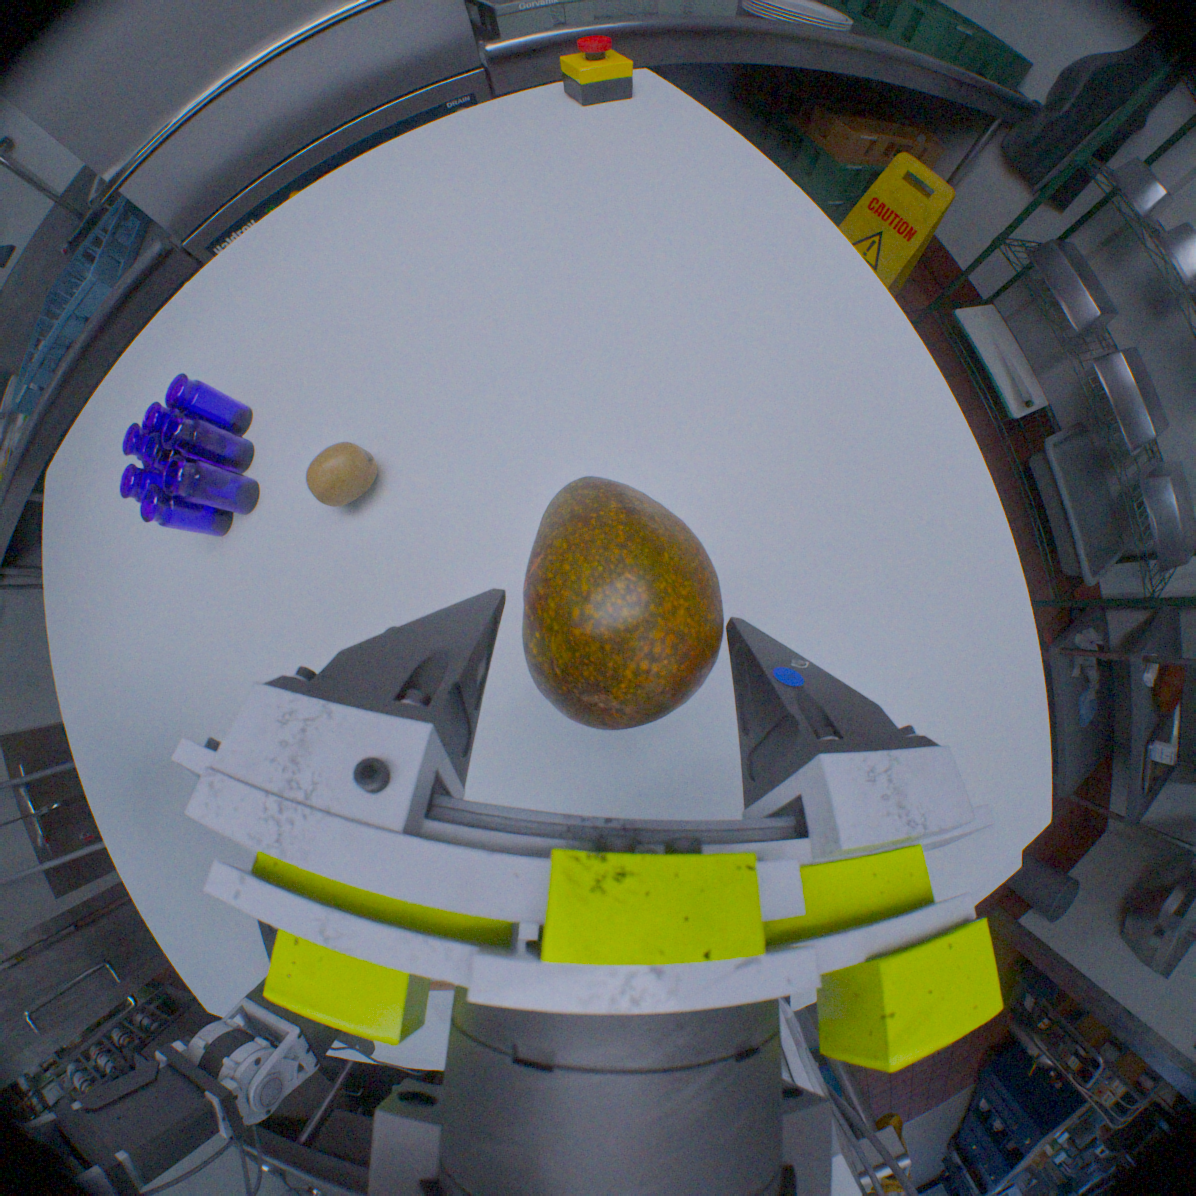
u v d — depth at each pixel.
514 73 0.345
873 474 0.249
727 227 0.261
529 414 0.261
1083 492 0.844
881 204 0.711
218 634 0.270
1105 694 0.880
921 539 0.245
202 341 0.287
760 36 0.297
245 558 0.270
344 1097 0.796
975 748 0.236
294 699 0.063
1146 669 0.548
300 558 0.267
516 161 0.274
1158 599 0.473
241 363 0.280
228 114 0.193
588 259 0.265
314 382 0.273
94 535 0.291
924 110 0.584
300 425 0.272
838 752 0.073
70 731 0.288
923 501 0.246
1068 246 0.434
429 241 0.273
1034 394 0.868
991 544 0.241
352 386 0.270
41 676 0.632
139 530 0.282
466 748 0.095
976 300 0.916
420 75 0.299
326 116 0.297
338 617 0.263
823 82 0.602
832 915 0.053
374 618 0.262
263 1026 0.169
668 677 0.109
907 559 0.245
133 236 0.336
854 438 0.250
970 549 0.242
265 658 0.266
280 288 0.282
